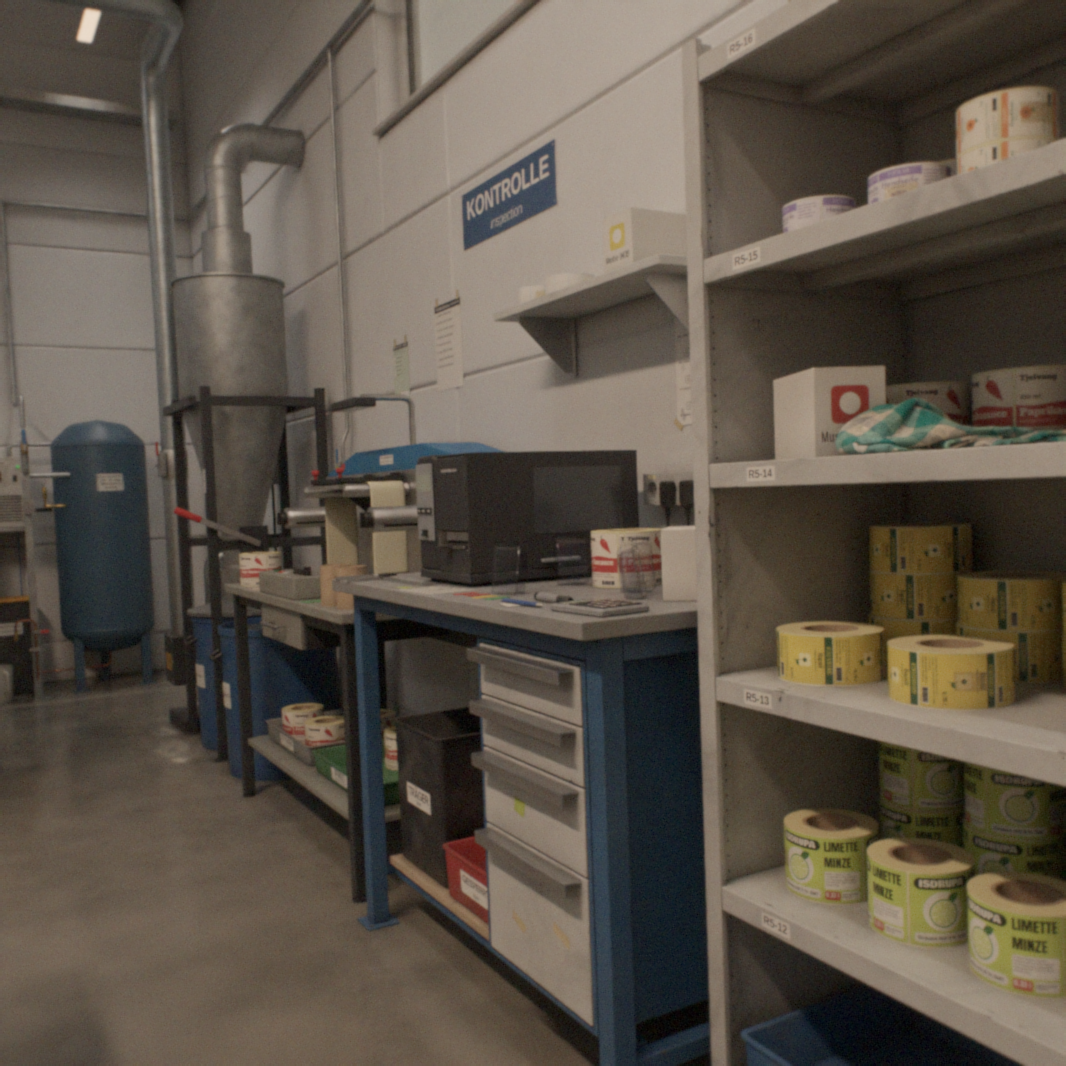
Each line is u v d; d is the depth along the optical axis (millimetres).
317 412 4599
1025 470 1160
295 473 5218
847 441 1394
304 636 3147
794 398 1563
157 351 5040
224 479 4613
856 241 1517
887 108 1828
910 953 1413
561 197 2891
